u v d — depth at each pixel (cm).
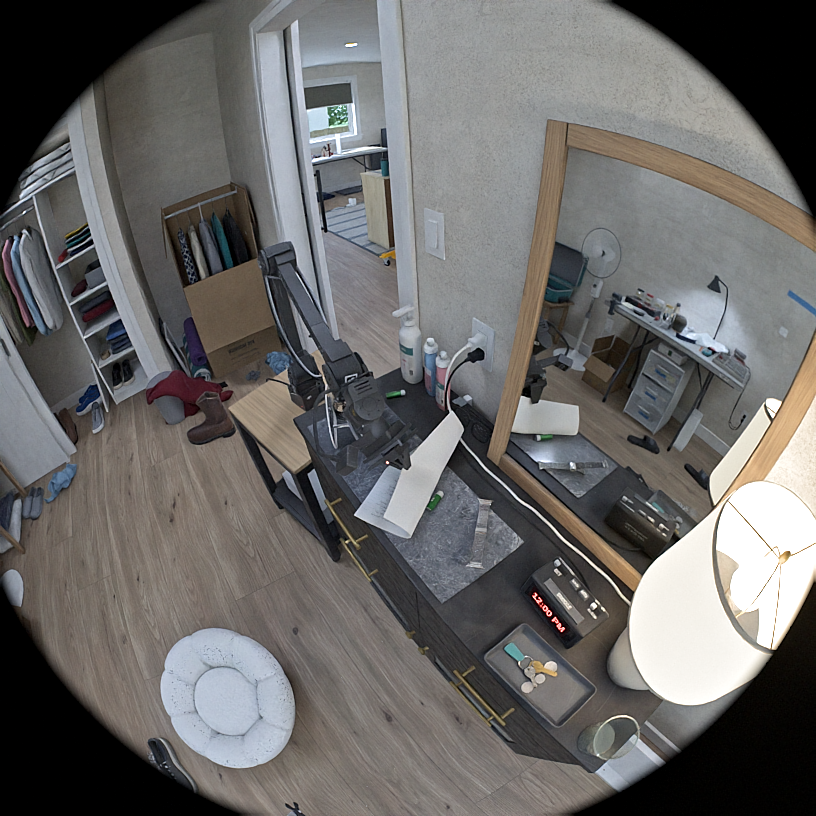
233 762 76.5
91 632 117.7
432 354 97.1
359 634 132.7
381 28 60.6
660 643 30.2
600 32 30.8
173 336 280.4
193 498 181.2
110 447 208.9
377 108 575.3
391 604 123.8
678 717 68.0
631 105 35.6
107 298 204.0
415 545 74.7
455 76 56.8
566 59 38.4
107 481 188.1
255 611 138.8
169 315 269.2
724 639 21.8
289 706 93.5
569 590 58.6
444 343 105.0
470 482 85.4
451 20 47.9
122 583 141.3
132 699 98.1
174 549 158.6
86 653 108.4
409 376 108.5
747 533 36.8
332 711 108.5
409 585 77.3
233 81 156.7
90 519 167.1
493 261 75.9
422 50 58.1
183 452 204.8
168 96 171.2
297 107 141.6
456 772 88.2
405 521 73.7
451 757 93.3
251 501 180.3
